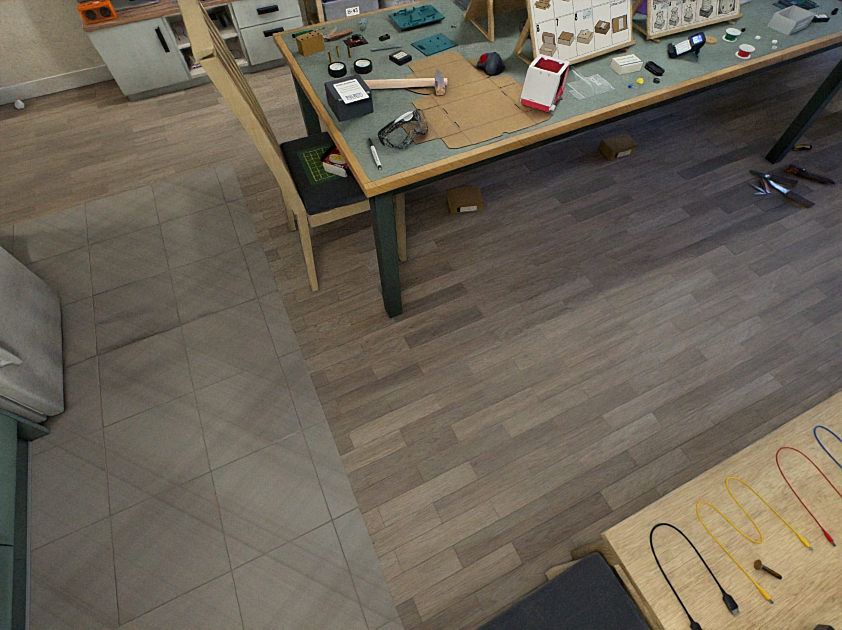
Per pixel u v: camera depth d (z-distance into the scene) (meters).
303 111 1.912
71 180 2.363
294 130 2.584
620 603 0.922
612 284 1.946
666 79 1.502
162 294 1.942
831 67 2.899
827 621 0.934
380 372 1.724
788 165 2.368
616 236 2.101
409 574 1.350
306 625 1.283
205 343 1.804
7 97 2.744
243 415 1.634
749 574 0.982
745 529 1.032
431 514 1.442
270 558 1.378
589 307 1.880
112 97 2.793
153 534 1.418
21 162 2.450
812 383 1.679
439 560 1.370
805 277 1.956
